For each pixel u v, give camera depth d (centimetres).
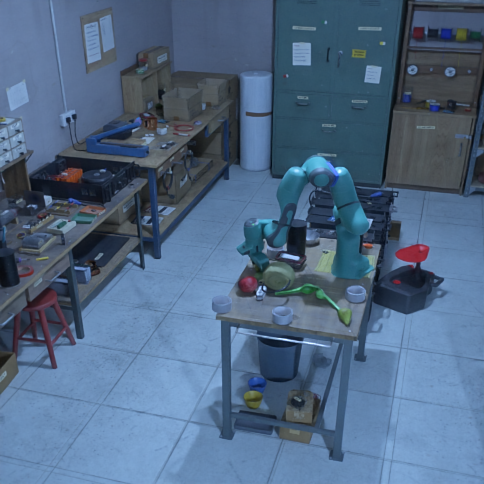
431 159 627.0
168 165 511.2
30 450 344.8
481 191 648.3
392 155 635.3
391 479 326.6
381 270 510.8
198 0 659.5
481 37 607.2
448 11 601.0
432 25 613.3
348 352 303.5
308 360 411.3
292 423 338.0
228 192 648.5
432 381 392.9
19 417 366.8
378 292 461.5
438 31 596.6
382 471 331.1
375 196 518.9
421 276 478.5
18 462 337.4
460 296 476.9
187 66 696.6
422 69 630.3
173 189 566.7
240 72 684.5
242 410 367.1
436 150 621.5
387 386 389.0
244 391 385.5
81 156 500.0
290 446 346.5
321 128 639.8
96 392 385.3
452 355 415.2
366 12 576.9
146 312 459.9
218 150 673.2
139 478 327.7
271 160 724.2
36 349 422.4
